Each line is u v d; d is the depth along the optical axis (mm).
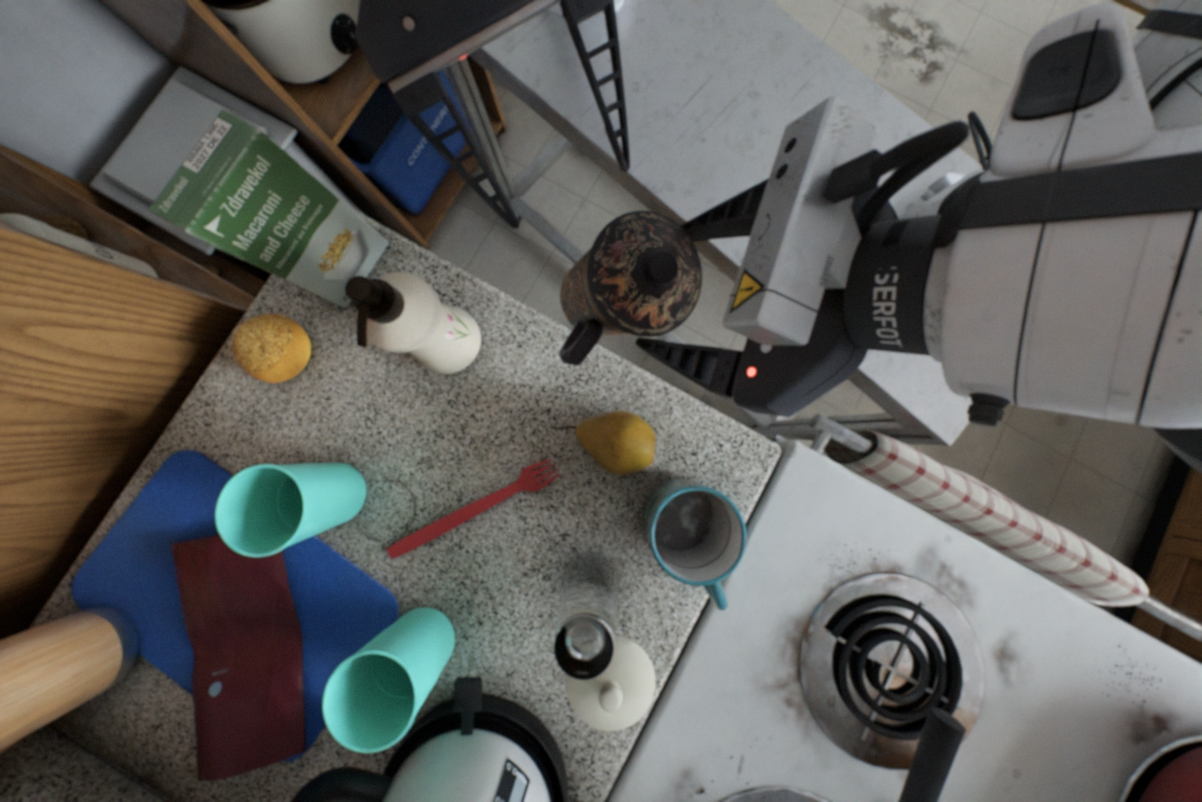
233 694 400
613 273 271
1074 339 118
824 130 151
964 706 425
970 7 1544
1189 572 1136
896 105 665
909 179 136
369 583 429
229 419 452
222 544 417
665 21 681
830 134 152
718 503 398
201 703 400
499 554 437
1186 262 100
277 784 411
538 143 1473
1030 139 134
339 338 463
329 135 911
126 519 435
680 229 291
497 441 450
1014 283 124
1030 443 1359
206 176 293
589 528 440
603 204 1447
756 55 674
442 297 469
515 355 462
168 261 669
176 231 865
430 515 441
